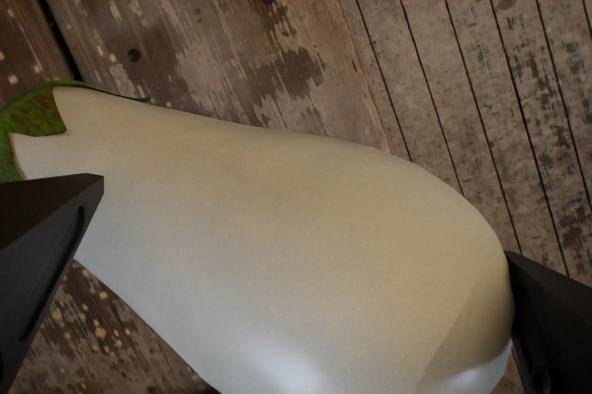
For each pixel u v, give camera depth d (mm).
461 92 1078
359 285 96
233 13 234
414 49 1064
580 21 1023
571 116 1072
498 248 111
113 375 290
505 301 106
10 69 249
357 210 102
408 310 95
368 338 94
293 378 98
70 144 134
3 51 247
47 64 247
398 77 1081
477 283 101
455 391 97
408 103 1093
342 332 95
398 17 1051
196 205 113
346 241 99
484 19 1038
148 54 242
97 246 128
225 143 123
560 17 1024
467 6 1034
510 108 1078
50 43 245
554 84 1058
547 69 1052
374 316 94
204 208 112
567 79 1054
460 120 1093
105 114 139
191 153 123
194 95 245
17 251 75
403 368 93
